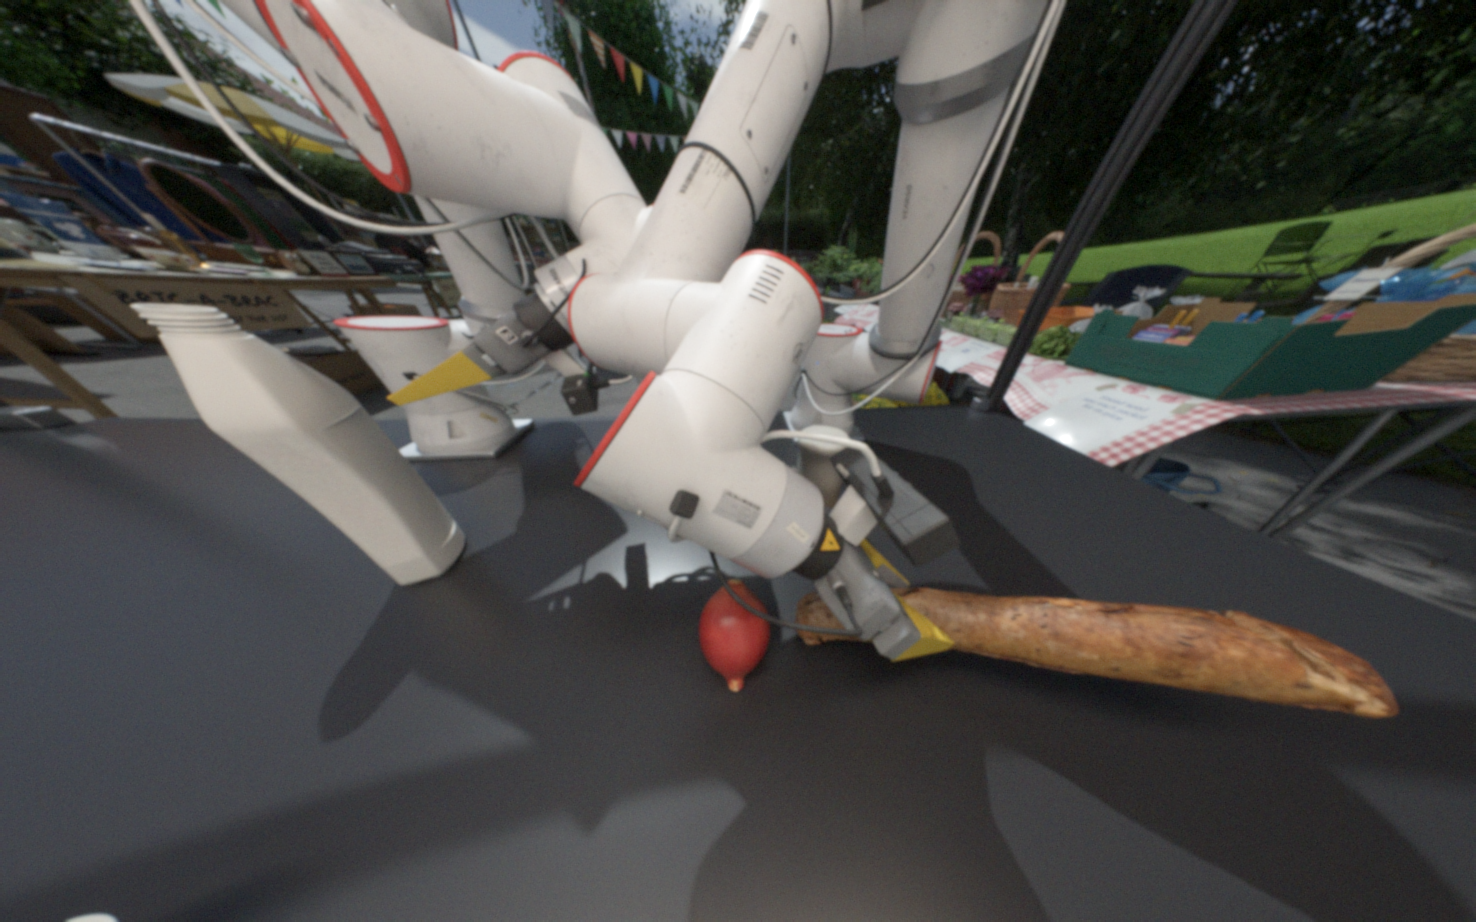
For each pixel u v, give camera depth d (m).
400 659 0.350
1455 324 0.925
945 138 0.356
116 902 0.258
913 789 0.266
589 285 0.259
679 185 0.264
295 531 0.500
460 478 0.603
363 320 0.584
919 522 0.191
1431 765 0.319
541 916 0.227
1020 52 0.318
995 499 0.563
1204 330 0.987
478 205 0.298
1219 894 0.250
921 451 0.697
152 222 2.168
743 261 0.219
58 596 0.434
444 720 0.306
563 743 0.288
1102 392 1.121
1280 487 1.859
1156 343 1.066
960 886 0.235
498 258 0.601
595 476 0.165
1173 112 4.271
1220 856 0.261
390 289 7.648
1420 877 0.272
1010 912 0.231
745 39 0.287
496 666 0.338
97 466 0.628
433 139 0.254
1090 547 0.478
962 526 0.506
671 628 0.365
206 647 0.375
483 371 0.324
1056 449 0.707
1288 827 0.278
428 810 0.265
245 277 2.206
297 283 2.390
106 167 3.585
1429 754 0.325
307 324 2.390
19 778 0.313
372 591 0.415
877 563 0.323
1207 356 0.980
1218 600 0.419
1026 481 0.609
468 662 0.343
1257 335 0.916
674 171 0.272
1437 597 1.368
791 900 0.227
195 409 2.469
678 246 0.255
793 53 0.297
